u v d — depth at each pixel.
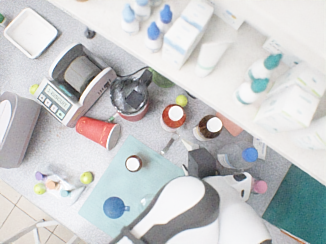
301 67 0.330
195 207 0.349
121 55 0.790
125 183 0.732
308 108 0.309
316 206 0.550
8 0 0.793
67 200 0.716
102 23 0.412
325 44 0.168
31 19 0.785
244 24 0.429
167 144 0.748
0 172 0.713
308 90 0.323
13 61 0.764
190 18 0.335
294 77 0.330
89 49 0.786
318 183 0.594
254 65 0.373
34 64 0.767
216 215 0.368
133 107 0.582
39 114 0.746
